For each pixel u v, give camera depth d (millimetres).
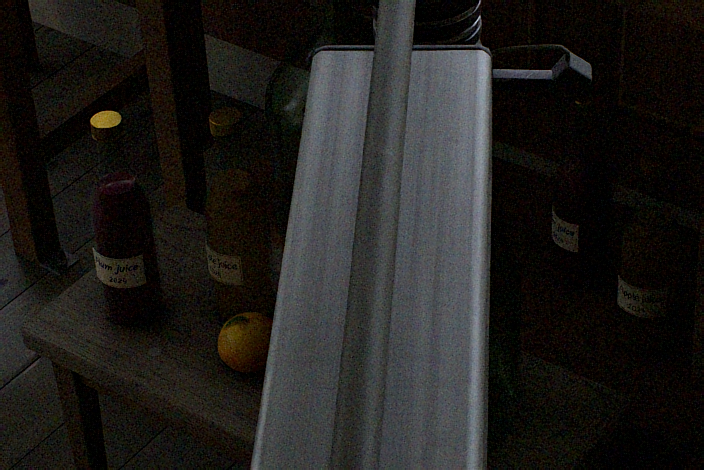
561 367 2169
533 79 1072
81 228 2680
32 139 2518
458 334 666
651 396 2125
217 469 2297
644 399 2122
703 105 2373
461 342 663
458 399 641
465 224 714
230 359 2011
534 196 2420
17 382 2437
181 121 2291
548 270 2304
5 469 2316
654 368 2160
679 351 2180
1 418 2387
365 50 811
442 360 656
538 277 2295
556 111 2526
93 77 2980
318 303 683
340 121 771
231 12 2812
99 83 2637
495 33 2518
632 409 2110
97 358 2070
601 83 2453
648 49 2378
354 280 637
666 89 2395
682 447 2070
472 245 705
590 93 2141
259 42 2810
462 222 715
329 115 775
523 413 1969
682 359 2170
